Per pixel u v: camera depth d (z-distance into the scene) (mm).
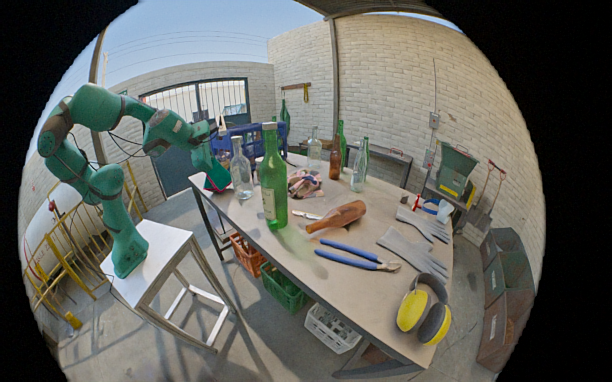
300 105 2754
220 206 632
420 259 356
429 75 824
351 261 373
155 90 1484
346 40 1278
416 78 1014
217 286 822
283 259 410
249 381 673
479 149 783
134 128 1580
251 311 1084
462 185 967
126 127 1461
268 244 454
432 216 517
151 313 394
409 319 194
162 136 349
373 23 730
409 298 227
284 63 2337
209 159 546
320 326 788
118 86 910
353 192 679
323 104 2404
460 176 954
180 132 377
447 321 148
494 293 460
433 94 973
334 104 2168
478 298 682
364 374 343
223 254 1544
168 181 2516
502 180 557
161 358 690
